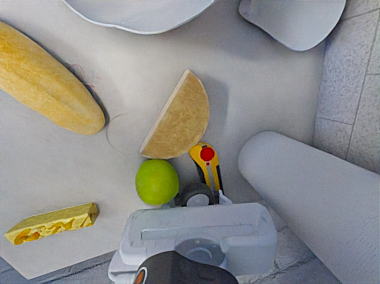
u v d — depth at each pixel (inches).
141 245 7.31
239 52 9.25
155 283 4.49
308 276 10.62
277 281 10.70
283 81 10.54
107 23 5.47
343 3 8.04
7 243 10.40
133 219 8.80
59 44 7.36
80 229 11.23
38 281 13.86
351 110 9.83
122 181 10.60
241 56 9.36
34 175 9.22
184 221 8.41
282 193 7.83
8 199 9.39
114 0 6.53
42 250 11.17
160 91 9.07
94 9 6.11
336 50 9.74
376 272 4.50
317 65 10.66
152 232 8.05
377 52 8.04
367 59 8.47
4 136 8.20
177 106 8.48
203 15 8.20
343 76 9.75
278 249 12.44
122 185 10.71
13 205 9.59
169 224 8.31
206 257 7.22
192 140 9.51
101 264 14.13
